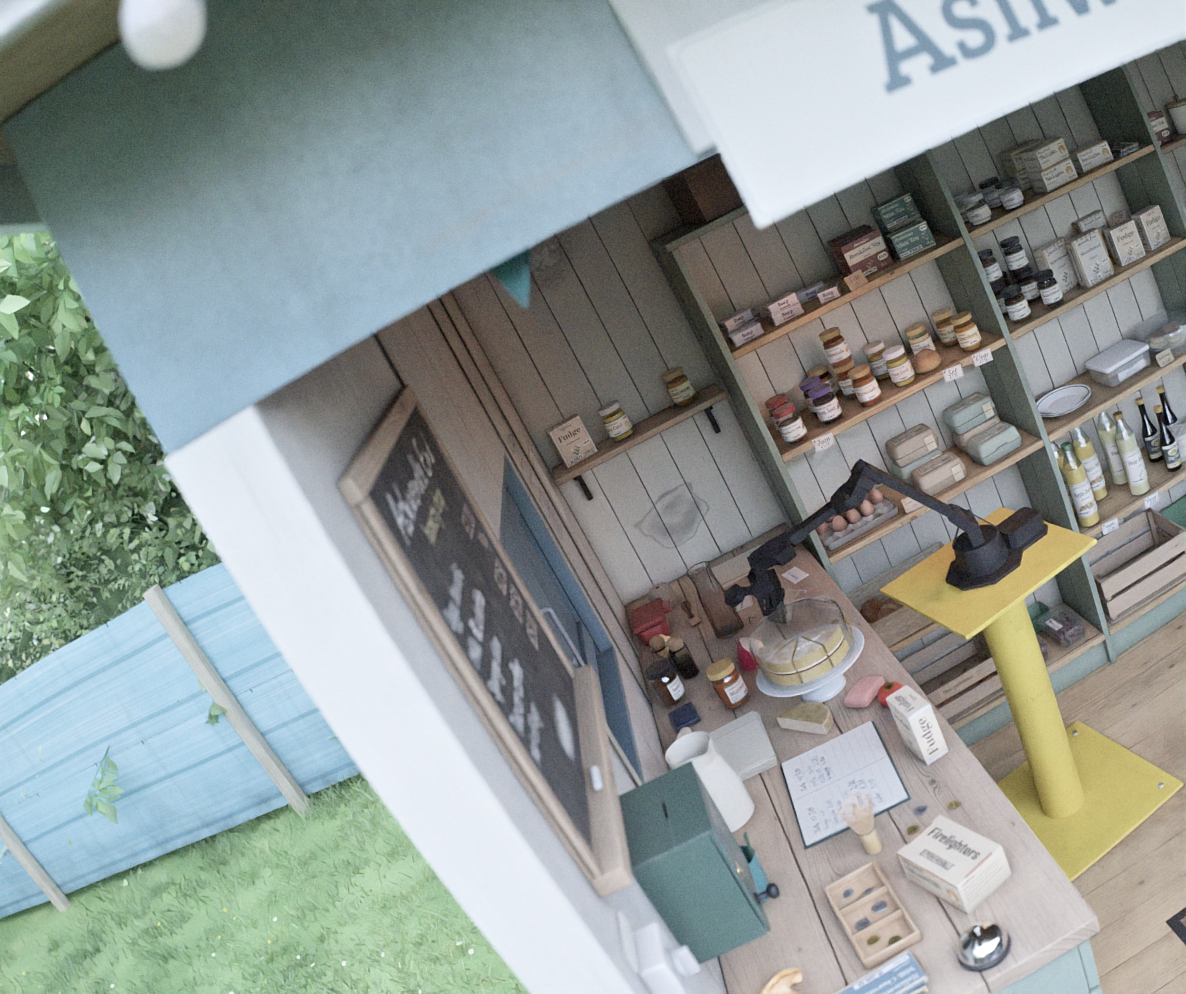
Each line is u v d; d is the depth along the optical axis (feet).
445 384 6.637
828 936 5.185
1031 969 4.305
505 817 3.229
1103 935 7.234
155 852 20.933
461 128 2.663
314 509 2.949
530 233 2.756
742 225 9.849
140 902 19.516
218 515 2.900
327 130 2.635
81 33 2.283
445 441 5.626
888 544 10.850
